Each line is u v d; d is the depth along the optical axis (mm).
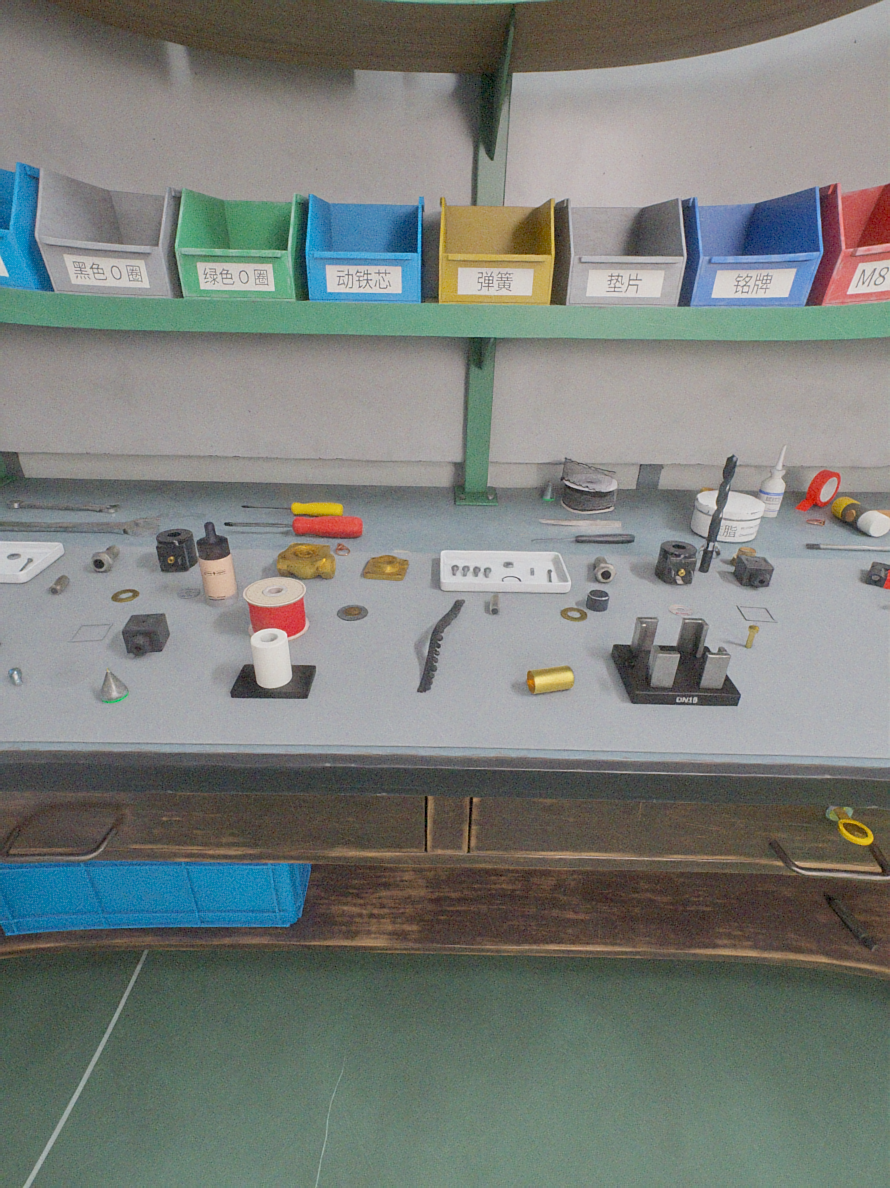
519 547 864
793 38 810
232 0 655
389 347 966
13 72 836
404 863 604
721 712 549
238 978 1133
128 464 1119
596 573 763
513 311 704
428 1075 1006
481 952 943
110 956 1169
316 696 559
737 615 701
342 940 942
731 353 966
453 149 843
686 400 1001
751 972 1162
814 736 524
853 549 867
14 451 1054
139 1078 1012
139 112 837
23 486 1052
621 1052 1041
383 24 659
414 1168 920
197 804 565
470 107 823
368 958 1167
